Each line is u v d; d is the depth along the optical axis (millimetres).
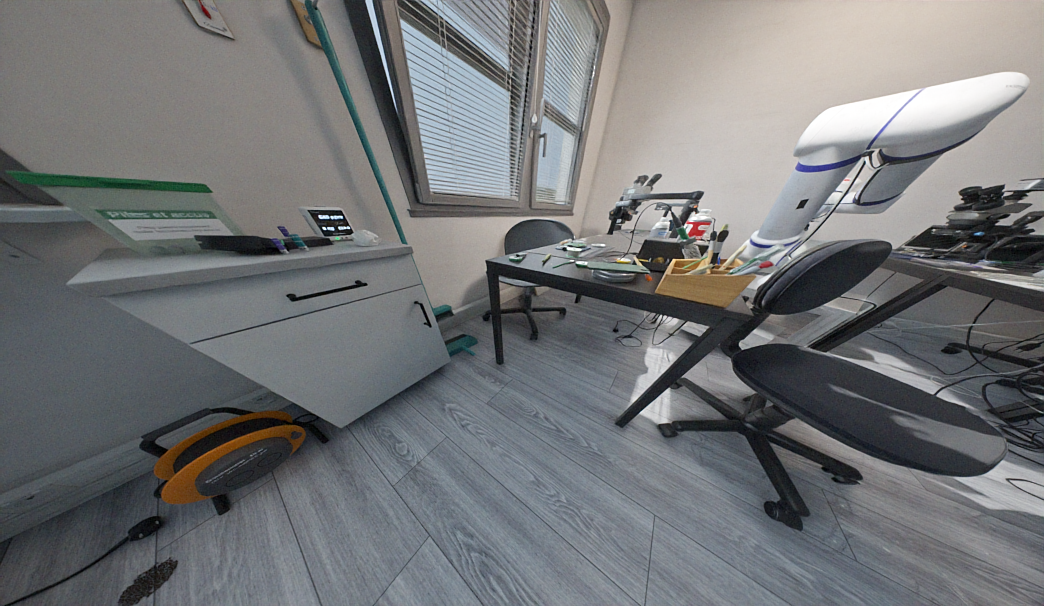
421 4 596
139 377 538
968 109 422
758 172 1534
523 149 1165
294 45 501
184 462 482
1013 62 956
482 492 583
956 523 560
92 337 467
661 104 1602
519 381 962
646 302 443
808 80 1238
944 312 1440
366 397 700
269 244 412
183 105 433
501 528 519
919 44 1035
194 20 404
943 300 1415
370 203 758
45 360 438
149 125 416
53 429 479
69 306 433
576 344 1245
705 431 706
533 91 992
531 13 825
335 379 588
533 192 1438
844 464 607
